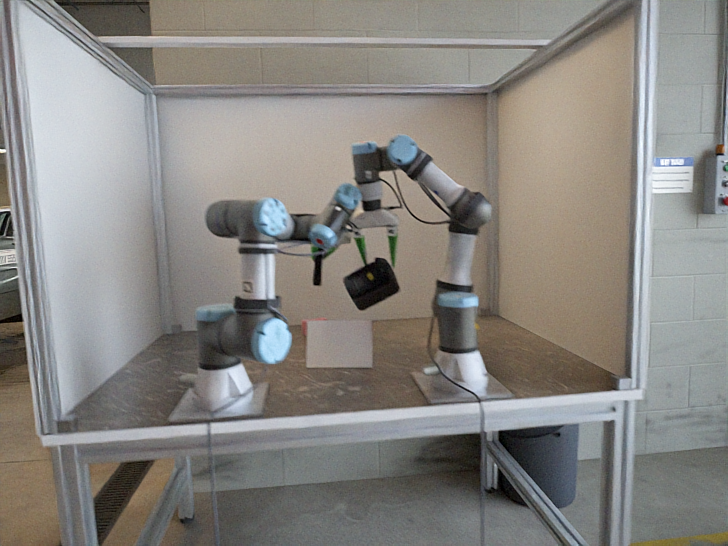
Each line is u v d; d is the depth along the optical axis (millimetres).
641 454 2199
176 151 1714
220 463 2005
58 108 1060
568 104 1322
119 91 1428
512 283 1743
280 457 2028
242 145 1738
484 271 1894
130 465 2261
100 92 1290
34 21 974
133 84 1529
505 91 1725
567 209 1354
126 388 1185
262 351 925
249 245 941
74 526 979
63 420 936
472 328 1077
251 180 1755
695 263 2121
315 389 1140
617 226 1138
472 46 1371
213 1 1809
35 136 963
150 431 955
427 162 1074
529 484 1608
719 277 2141
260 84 1859
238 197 1756
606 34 1143
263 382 1200
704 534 1643
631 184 1038
